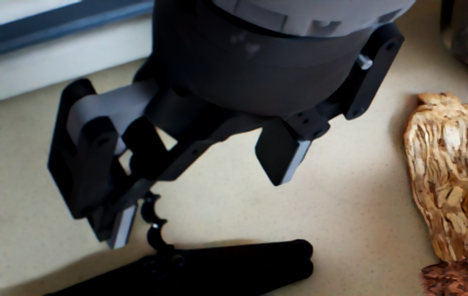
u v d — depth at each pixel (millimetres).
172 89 427
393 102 690
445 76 706
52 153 455
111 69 696
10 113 669
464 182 647
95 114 421
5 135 658
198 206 631
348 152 662
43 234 613
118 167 477
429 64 712
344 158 659
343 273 609
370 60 491
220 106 421
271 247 597
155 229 603
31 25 627
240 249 595
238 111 421
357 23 370
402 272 611
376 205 639
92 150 424
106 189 469
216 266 602
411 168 651
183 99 432
